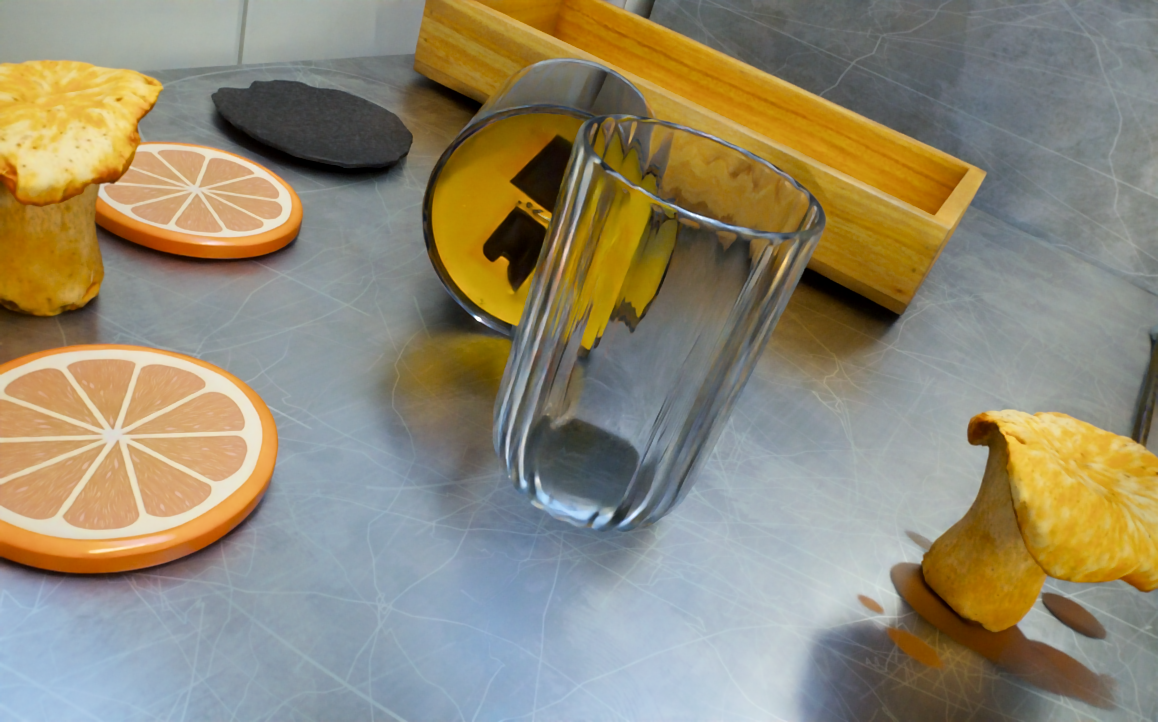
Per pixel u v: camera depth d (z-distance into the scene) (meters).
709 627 0.247
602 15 0.620
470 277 0.333
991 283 0.557
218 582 0.211
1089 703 0.269
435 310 0.336
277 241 0.331
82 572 0.199
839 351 0.413
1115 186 0.654
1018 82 0.665
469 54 0.517
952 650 0.270
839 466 0.333
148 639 0.194
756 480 0.310
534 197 0.317
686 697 0.225
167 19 0.453
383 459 0.262
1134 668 0.289
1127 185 0.650
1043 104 0.661
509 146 0.309
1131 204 0.653
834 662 0.251
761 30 0.749
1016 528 0.262
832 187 0.451
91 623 0.192
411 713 0.198
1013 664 0.272
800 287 0.460
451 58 0.523
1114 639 0.299
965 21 0.670
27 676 0.179
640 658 0.231
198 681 0.189
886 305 0.460
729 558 0.273
